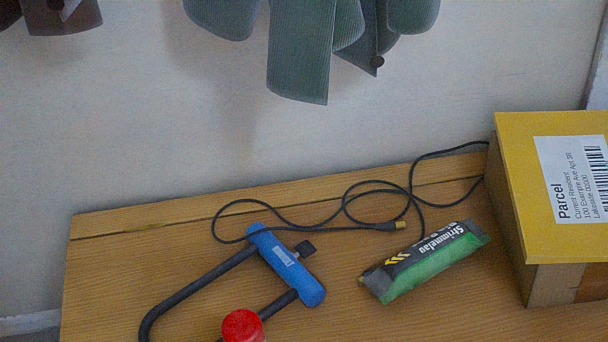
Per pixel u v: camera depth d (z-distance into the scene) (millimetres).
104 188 1145
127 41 958
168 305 1000
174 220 1124
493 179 1073
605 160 985
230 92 1046
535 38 1058
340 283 1024
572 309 968
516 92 1131
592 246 890
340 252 1061
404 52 1042
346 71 1051
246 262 1060
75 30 801
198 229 1109
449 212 1099
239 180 1178
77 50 955
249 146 1128
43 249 1227
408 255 984
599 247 888
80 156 1089
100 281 1053
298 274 999
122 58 976
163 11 934
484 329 958
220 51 993
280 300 985
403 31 793
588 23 1052
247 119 1088
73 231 1122
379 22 870
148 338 971
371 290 985
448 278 1018
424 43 1035
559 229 910
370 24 819
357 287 1018
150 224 1116
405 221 1093
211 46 984
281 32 791
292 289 995
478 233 1037
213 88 1037
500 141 1027
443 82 1094
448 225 1023
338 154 1170
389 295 975
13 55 944
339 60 1035
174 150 1110
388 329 968
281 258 1020
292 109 1087
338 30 781
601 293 959
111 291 1039
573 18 1041
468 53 1060
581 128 1032
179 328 990
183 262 1067
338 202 1127
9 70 959
